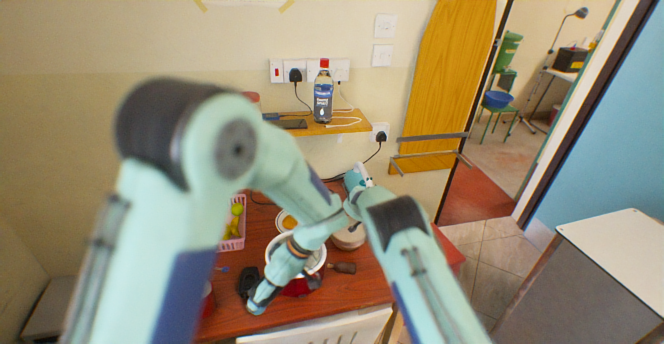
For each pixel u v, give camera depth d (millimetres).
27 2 915
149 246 240
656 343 936
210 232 270
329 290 1052
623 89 1629
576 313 1167
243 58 1153
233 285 1047
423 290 413
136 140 243
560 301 1222
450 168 1732
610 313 1052
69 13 953
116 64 1063
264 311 978
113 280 239
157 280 245
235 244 1141
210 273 283
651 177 1562
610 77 1721
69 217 1355
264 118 1227
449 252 1613
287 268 616
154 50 1067
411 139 1520
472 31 1271
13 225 1312
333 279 1089
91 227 1412
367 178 1322
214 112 240
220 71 1160
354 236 1164
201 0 1017
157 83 261
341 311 1008
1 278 1240
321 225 566
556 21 3460
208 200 258
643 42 1525
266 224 1287
